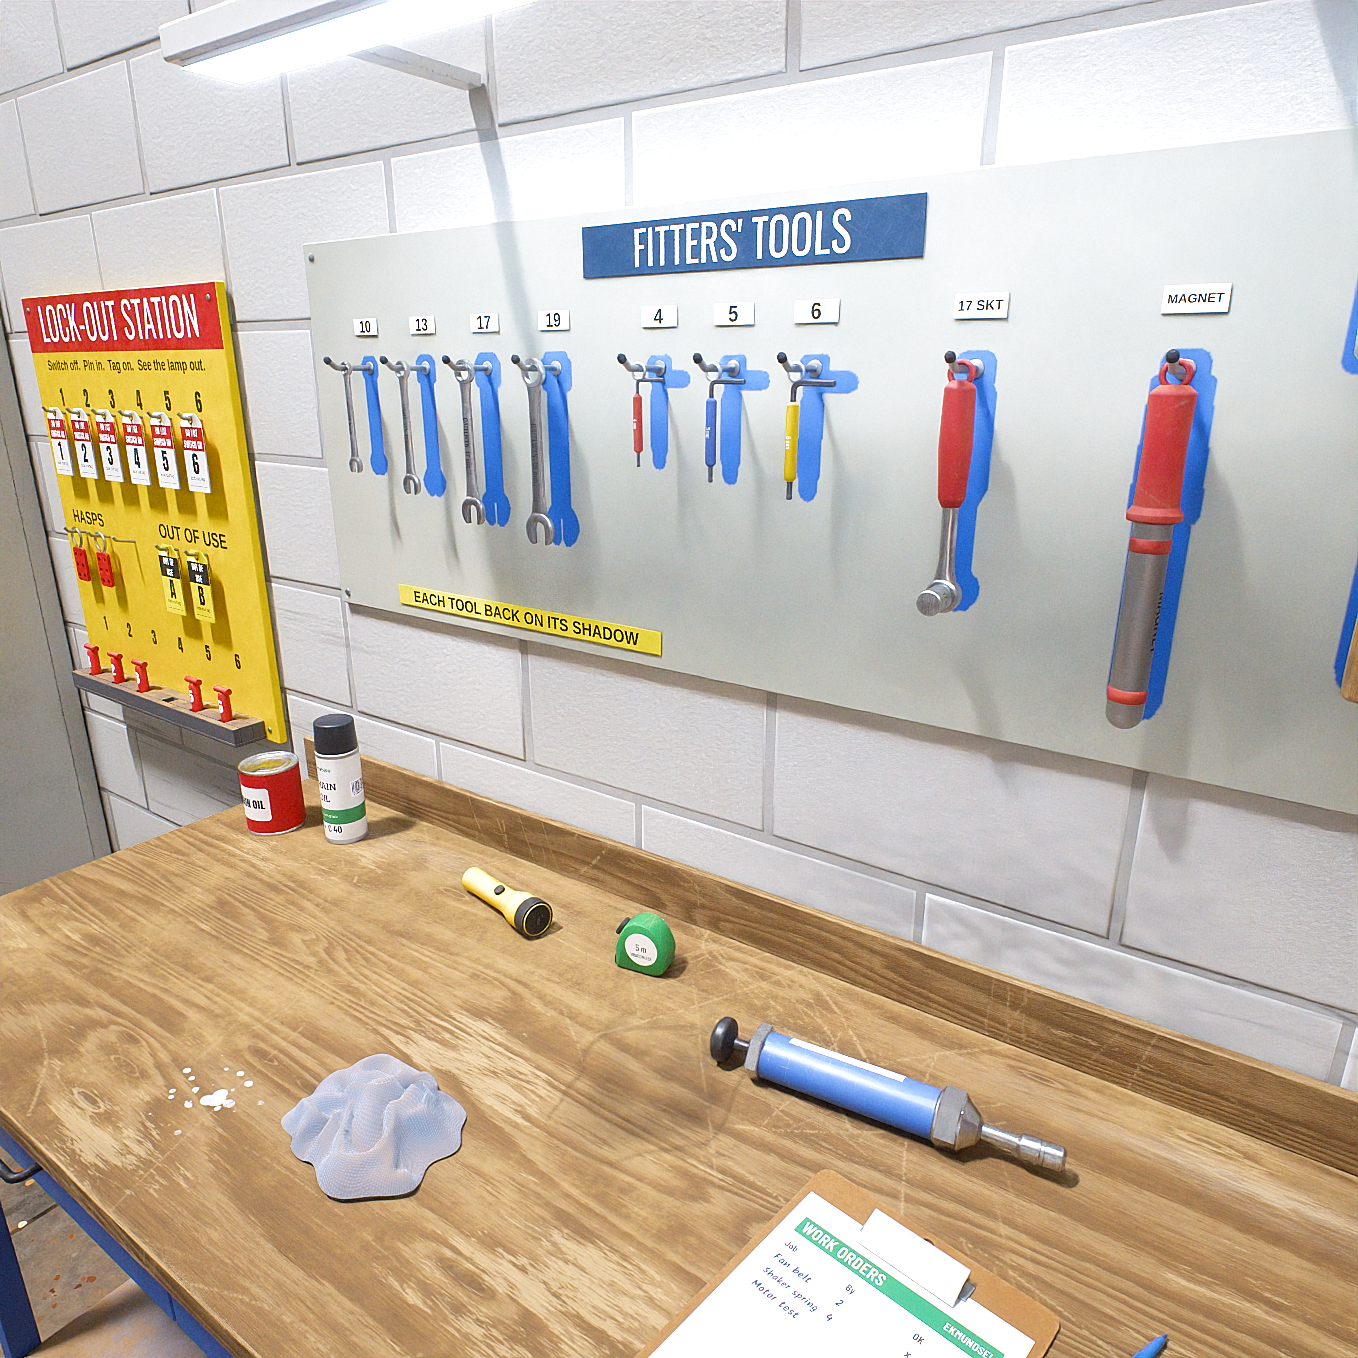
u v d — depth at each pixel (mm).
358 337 1390
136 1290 1547
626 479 1179
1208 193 771
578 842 1388
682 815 1286
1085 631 914
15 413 2069
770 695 1155
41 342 1907
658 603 1201
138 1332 1479
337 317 1405
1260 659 836
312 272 1411
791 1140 937
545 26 1092
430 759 1568
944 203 887
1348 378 750
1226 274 778
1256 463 800
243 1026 1099
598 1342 742
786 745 1160
